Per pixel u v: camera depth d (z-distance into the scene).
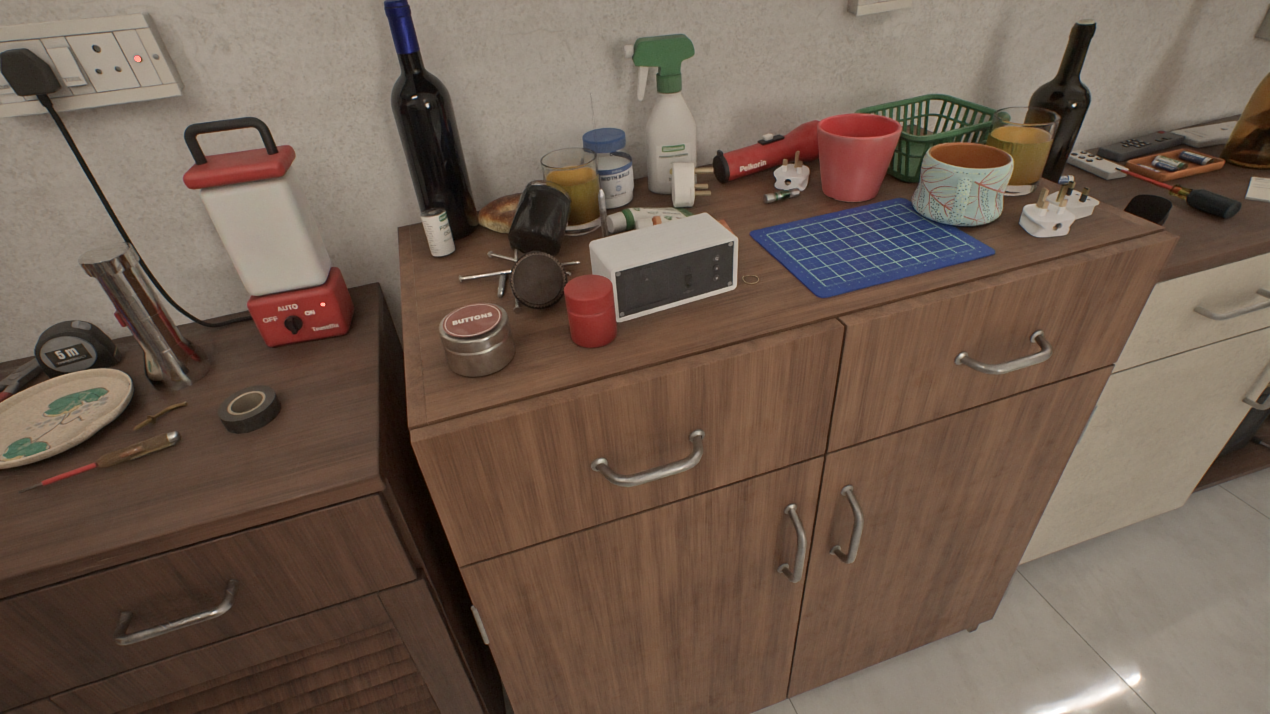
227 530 0.634
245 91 0.795
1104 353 0.839
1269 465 1.465
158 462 0.694
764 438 0.722
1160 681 1.192
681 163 0.891
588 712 0.948
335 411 0.739
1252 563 1.365
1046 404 0.865
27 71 0.686
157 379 0.786
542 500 0.667
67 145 0.773
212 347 0.870
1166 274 0.910
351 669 0.819
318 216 0.904
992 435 0.867
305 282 0.814
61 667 0.667
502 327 0.628
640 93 0.882
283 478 0.659
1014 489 0.970
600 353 0.655
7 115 0.717
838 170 0.862
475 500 0.638
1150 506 1.352
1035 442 0.912
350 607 0.750
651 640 0.889
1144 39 1.174
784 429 0.724
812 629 1.022
